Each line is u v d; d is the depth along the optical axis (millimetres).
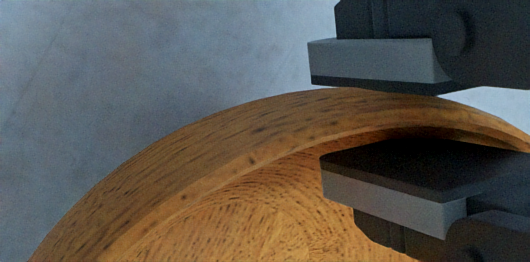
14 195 145
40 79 136
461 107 114
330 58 122
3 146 139
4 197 144
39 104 138
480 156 121
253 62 153
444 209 106
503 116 193
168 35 142
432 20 96
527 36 82
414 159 125
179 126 153
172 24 142
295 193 161
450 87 101
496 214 99
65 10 132
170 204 97
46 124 141
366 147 139
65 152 145
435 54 97
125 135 149
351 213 168
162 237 155
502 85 88
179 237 157
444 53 95
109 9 135
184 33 144
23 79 135
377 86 112
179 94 150
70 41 135
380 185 118
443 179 111
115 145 149
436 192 106
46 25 132
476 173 112
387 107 106
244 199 159
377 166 124
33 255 113
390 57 108
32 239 151
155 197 98
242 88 155
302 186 160
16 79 134
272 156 99
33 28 131
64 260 100
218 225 160
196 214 156
